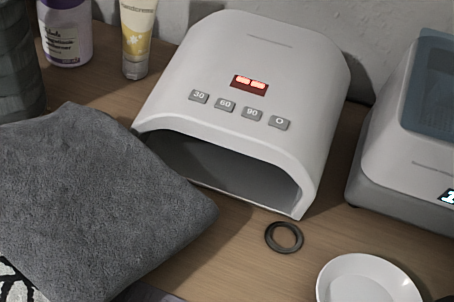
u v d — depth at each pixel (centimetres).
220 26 42.4
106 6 54.6
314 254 40.4
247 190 42.7
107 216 34.3
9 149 34.7
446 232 39.8
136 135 41.0
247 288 38.7
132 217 35.0
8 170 33.6
